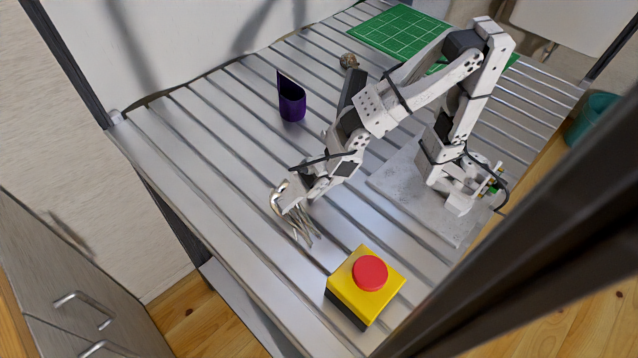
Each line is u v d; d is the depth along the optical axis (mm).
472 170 456
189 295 1200
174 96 646
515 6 1492
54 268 555
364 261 369
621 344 1168
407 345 146
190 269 1241
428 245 475
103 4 502
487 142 615
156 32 576
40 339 361
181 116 612
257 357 1089
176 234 869
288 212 488
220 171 539
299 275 437
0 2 460
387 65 747
